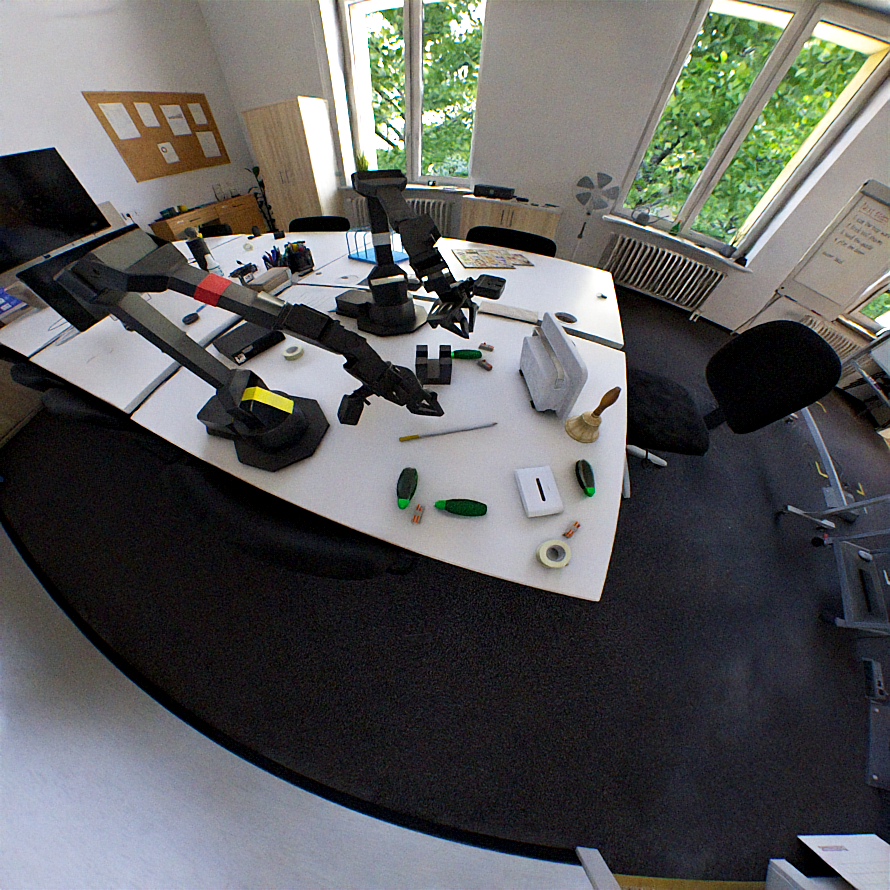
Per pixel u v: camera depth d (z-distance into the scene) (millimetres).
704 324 2441
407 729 698
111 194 1248
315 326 302
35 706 315
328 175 2087
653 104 992
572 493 514
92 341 720
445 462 538
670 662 830
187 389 613
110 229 1407
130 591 845
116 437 1282
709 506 1252
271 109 1331
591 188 1587
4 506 920
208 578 946
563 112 1242
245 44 965
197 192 1861
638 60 785
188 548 1003
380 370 396
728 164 1208
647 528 1183
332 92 1359
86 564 863
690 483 1326
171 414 566
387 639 899
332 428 566
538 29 770
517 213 1961
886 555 1029
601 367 721
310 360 676
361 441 553
